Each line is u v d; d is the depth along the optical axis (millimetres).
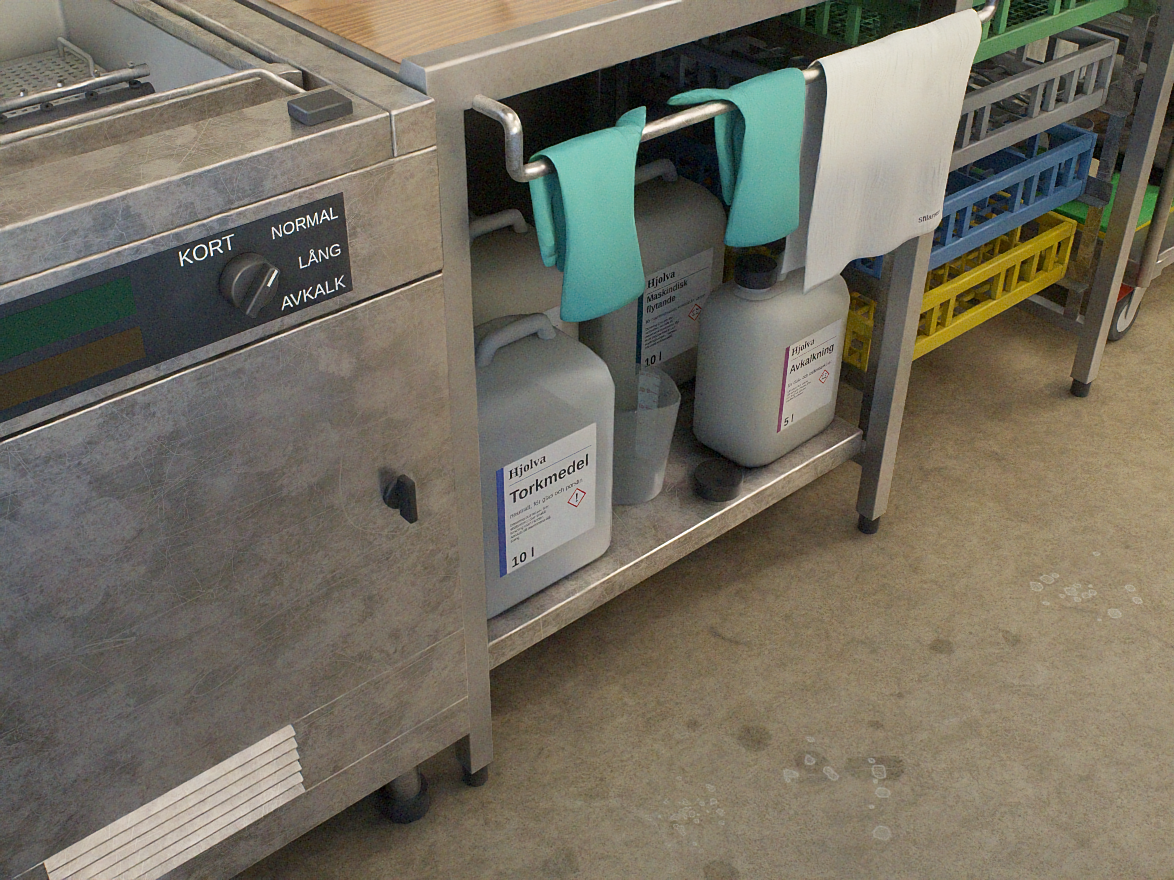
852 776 1593
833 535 1954
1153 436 2163
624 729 1650
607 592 1634
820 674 1728
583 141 1132
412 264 1107
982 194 1882
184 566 1089
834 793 1572
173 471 1040
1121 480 2067
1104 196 2068
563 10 1209
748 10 1266
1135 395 2259
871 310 1964
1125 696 1700
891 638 1783
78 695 1076
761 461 1785
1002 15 1720
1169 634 1792
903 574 1887
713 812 1549
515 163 1090
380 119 1022
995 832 1528
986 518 1989
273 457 1100
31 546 985
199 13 1212
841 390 2263
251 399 1059
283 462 1110
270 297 1007
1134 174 2020
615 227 1167
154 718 1141
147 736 1145
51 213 884
